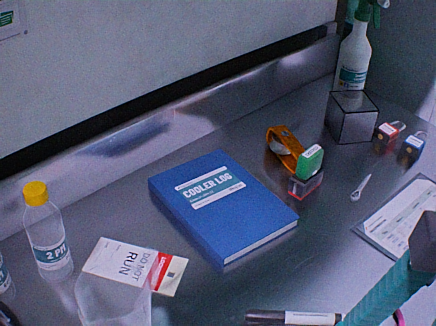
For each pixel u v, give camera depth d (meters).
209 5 0.869
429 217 0.345
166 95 0.976
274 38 1.047
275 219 0.792
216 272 0.734
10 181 0.715
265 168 0.921
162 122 0.885
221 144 0.970
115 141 0.828
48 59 0.698
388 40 1.330
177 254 0.757
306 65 1.118
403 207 0.850
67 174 0.788
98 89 0.794
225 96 0.972
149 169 0.905
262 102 1.070
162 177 0.857
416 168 0.942
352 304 0.695
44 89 0.719
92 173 0.827
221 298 0.698
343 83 1.049
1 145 0.711
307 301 0.698
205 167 0.882
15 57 0.656
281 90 1.097
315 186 0.876
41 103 0.728
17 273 0.706
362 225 0.813
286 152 0.938
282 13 1.023
